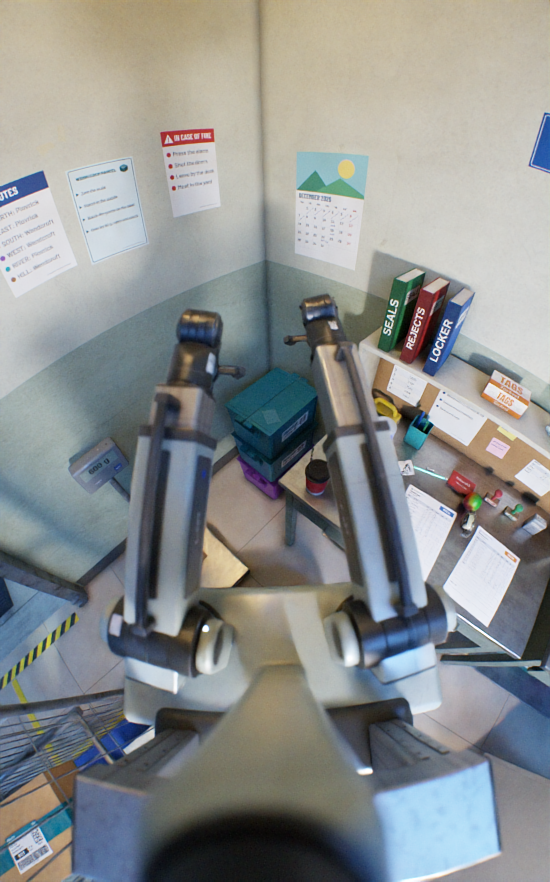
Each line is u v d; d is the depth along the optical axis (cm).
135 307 92.4
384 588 35.1
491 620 73.4
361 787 5.5
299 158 79.5
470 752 18.8
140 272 85.7
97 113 42.7
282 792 5.4
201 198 83.3
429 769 17.9
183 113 57.2
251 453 151.1
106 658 122.7
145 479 32.3
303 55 49.0
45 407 84.4
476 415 98.5
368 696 40.3
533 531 88.5
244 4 37.9
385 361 114.6
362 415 39.1
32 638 122.1
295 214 98.3
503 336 76.9
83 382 92.1
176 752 26.6
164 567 33.6
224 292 119.1
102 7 23.8
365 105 54.1
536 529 86.8
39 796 26.0
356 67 46.0
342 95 54.8
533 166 40.8
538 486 93.0
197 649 32.4
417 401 115.3
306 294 123.3
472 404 78.7
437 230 70.5
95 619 135.2
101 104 41.5
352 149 67.3
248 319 140.4
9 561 91.4
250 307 136.5
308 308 49.6
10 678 104.4
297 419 144.0
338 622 35.4
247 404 140.5
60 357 80.3
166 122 56.4
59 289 68.1
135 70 39.6
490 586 80.1
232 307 127.9
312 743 9.2
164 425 33.7
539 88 27.5
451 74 35.9
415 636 32.5
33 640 121.6
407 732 29.8
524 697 91.4
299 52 48.7
